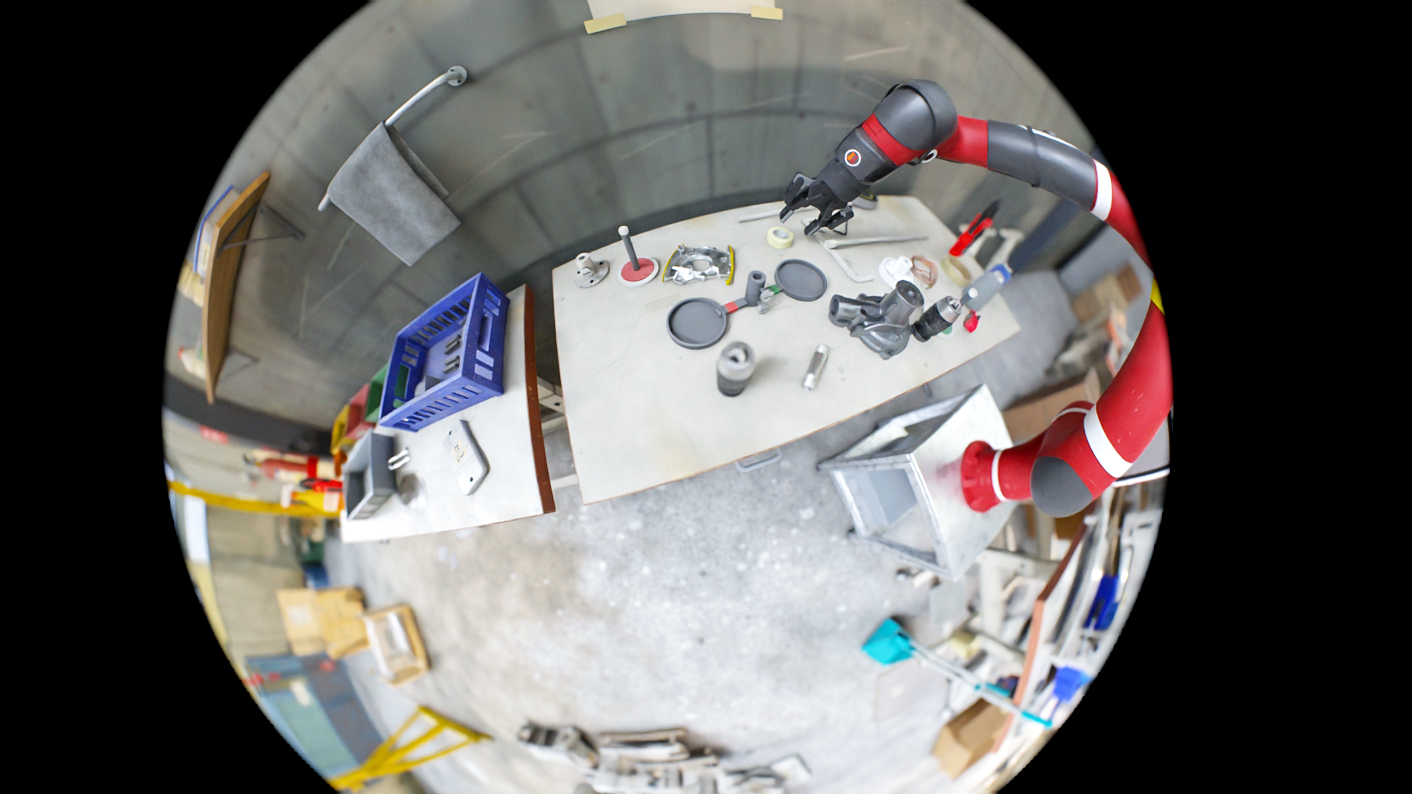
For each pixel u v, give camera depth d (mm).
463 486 384
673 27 121
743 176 421
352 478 442
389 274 331
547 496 388
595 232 486
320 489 368
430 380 453
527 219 395
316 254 169
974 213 455
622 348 415
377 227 200
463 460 399
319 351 334
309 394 404
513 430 410
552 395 670
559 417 880
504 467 394
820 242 414
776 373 361
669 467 350
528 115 212
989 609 386
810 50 137
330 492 408
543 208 387
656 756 590
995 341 288
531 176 316
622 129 285
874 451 839
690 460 348
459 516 384
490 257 438
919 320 310
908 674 560
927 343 325
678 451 354
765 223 452
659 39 140
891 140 139
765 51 156
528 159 284
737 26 116
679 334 399
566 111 228
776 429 339
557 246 486
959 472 387
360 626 948
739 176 420
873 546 699
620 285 457
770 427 341
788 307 387
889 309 286
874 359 338
